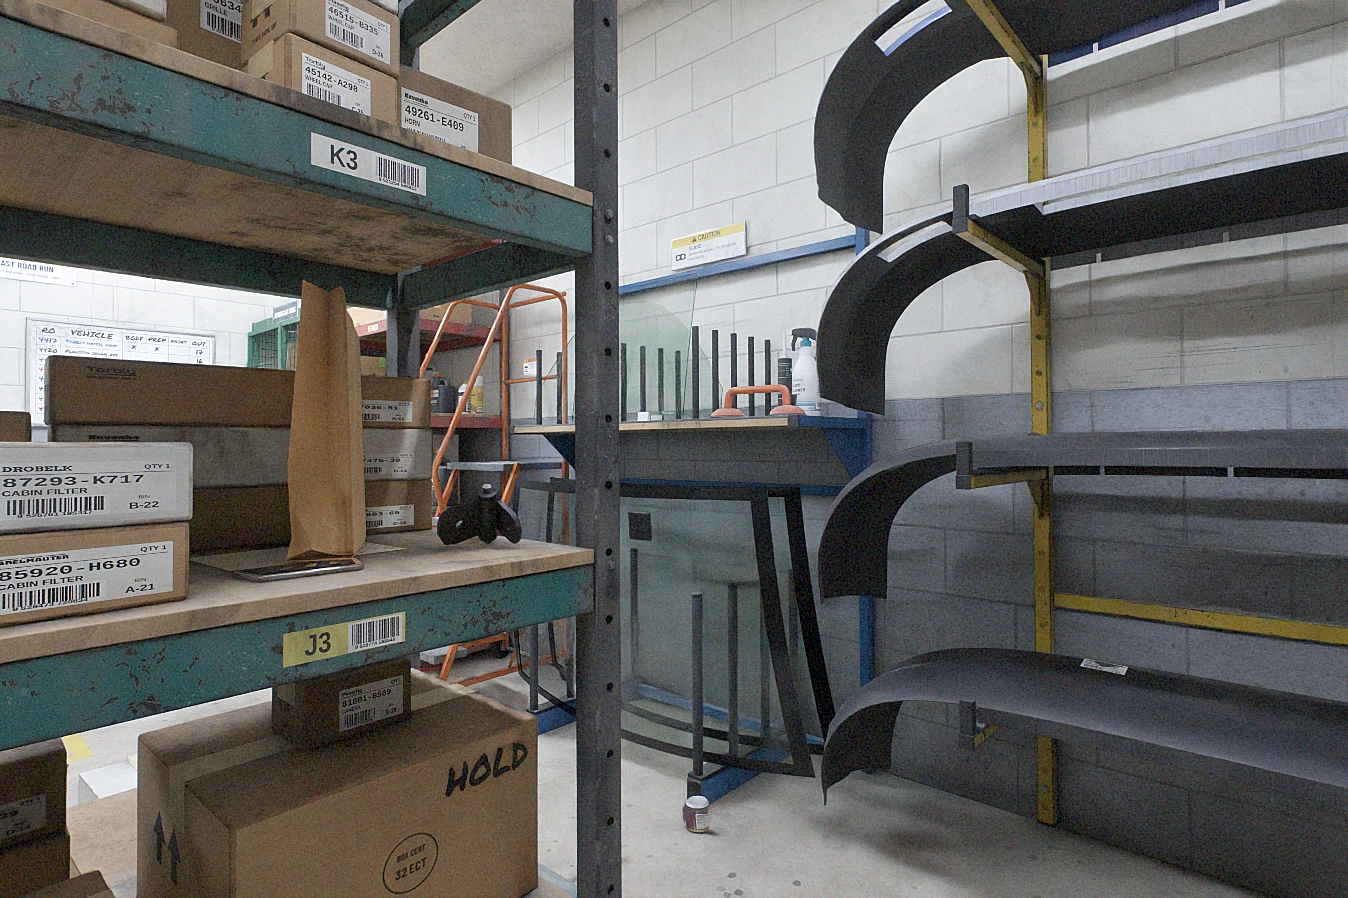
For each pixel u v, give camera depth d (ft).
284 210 2.652
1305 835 5.404
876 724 7.008
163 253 2.924
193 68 1.692
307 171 1.884
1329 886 5.312
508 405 12.212
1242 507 5.668
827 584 6.571
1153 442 4.573
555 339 11.444
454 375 13.443
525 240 2.444
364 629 1.977
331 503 2.306
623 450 10.380
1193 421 5.884
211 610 1.702
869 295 6.742
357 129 1.983
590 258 2.648
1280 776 4.049
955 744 7.158
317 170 1.903
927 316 7.385
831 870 5.903
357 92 2.082
